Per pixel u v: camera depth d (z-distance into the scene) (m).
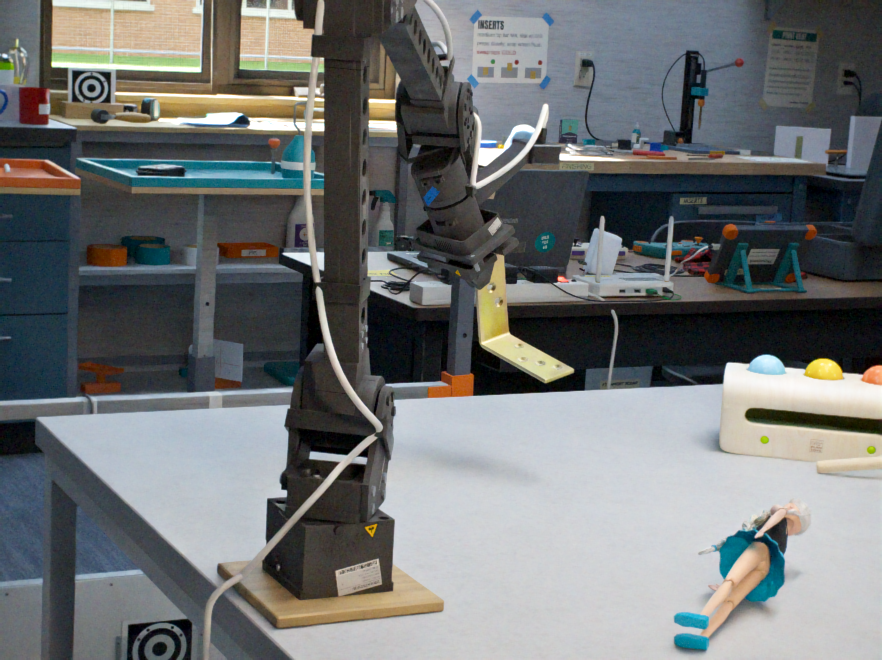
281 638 1.530
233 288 5.813
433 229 2.066
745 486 2.115
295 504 1.609
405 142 1.995
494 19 6.038
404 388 3.021
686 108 6.193
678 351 3.664
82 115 5.360
